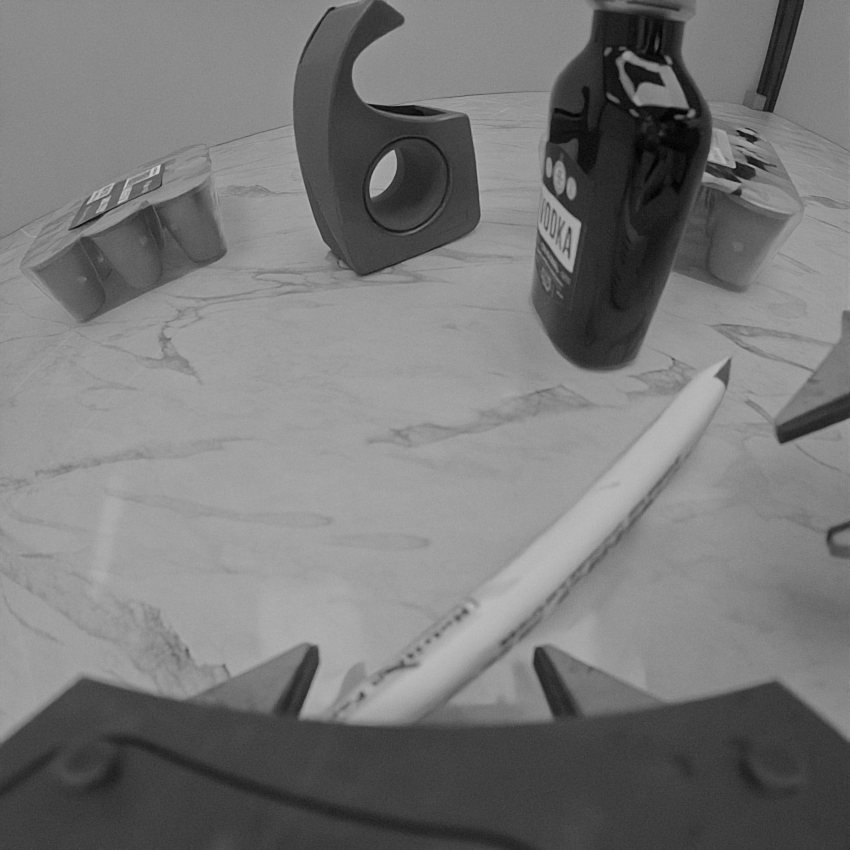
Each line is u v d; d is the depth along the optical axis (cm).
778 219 14.3
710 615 10.0
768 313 17.2
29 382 20.0
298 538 12.9
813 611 9.4
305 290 21.0
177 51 34.6
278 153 37.8
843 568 9.9
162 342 20.0
